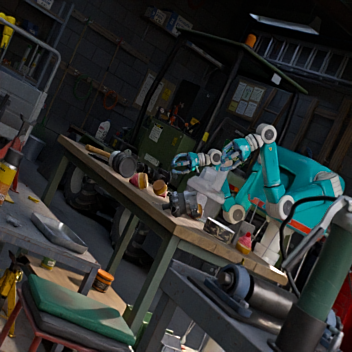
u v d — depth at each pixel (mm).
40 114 8790
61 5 8527
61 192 7414
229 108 9320
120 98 9275
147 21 9182
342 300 5936
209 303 1277
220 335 1223
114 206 6820
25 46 8456
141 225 5663
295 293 1476
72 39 8745
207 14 9677
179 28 6708
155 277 2377
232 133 6135
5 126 5022
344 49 7974
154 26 9269
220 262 2514
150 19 8904
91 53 8930
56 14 8551
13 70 8103
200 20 9644
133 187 2727
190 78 9813
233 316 1289
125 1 8982
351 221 1201
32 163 8331
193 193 2478
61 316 1951
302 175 2969
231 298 1350
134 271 5574
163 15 9033
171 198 2482
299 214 2968
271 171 2659
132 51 9181
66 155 3239
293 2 9019
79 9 8688
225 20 9858
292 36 8798
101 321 2027
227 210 3338
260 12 8620
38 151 8478
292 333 1213
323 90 8020
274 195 2674
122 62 9199
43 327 1891
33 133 8810
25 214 2650
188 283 1352
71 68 8799
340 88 7752
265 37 9248
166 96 9671
